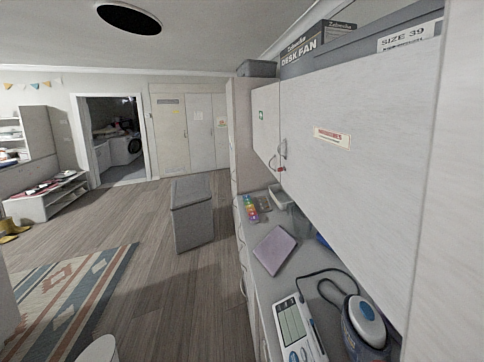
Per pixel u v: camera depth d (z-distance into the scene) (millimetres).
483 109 62
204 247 1283
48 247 1308
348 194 282
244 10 777
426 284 83
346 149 280
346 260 297
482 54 61
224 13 800
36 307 922
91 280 1056
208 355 738
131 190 2132
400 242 204
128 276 1079
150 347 765
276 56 1357
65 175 1893
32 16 795
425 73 169
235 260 1174
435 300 80
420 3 228
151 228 1485
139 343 779
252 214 838
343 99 280
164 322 851
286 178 541
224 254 1221
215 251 1247
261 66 1045
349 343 376
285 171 545
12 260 1205
